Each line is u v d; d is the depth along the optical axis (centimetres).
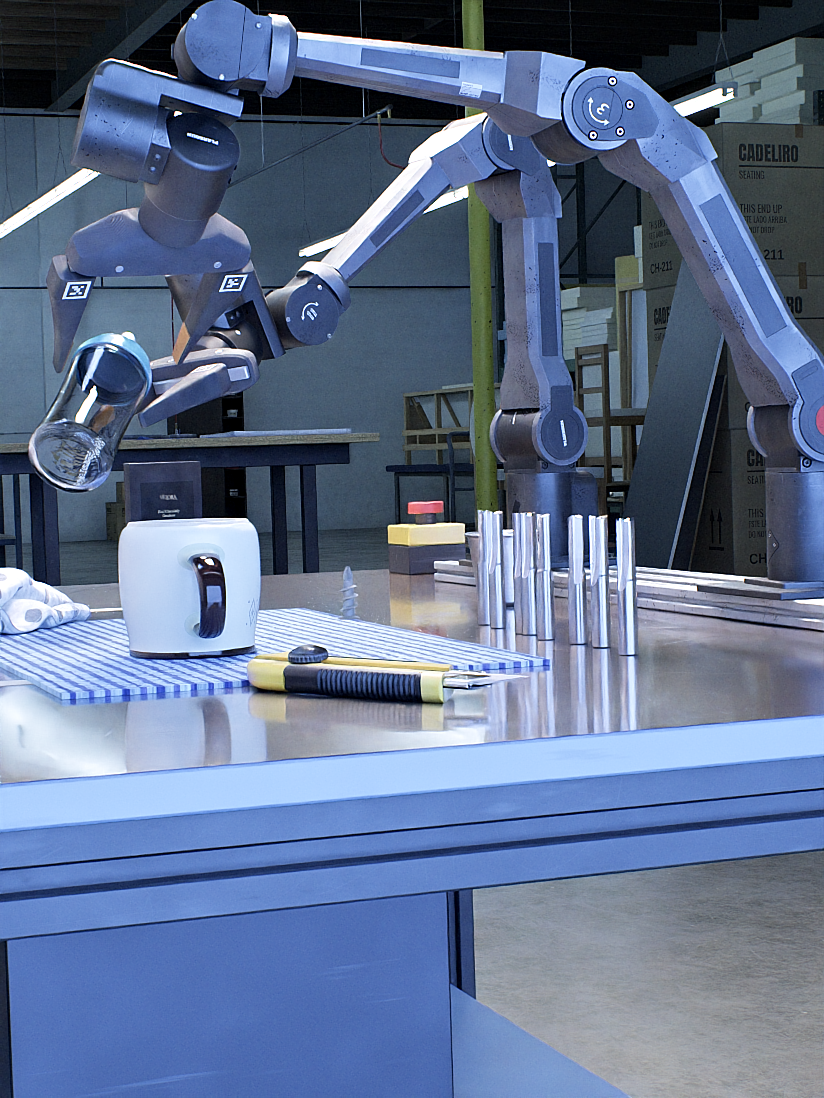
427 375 2351.9
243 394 2277.4
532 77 146.1
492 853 97.2
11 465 713.2
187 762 92.6
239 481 2255.9
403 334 2340.3
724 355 1065.4
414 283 2343.0
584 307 2049.1
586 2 1901.1
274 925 143.9
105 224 147.2
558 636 148.6
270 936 143.8
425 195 193.1
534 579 150.1
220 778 91.5
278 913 144.0
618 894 387.0
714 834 101.3
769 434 156.4
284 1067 144.5
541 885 397.1
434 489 2359.2
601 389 1370.3
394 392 2338.7
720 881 395.6
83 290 149.4
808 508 153.5
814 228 1081.0
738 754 100.5
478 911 376.4
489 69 146.8
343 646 142.1
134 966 140.5
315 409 2306.8
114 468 722.0
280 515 796.1
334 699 114.6
